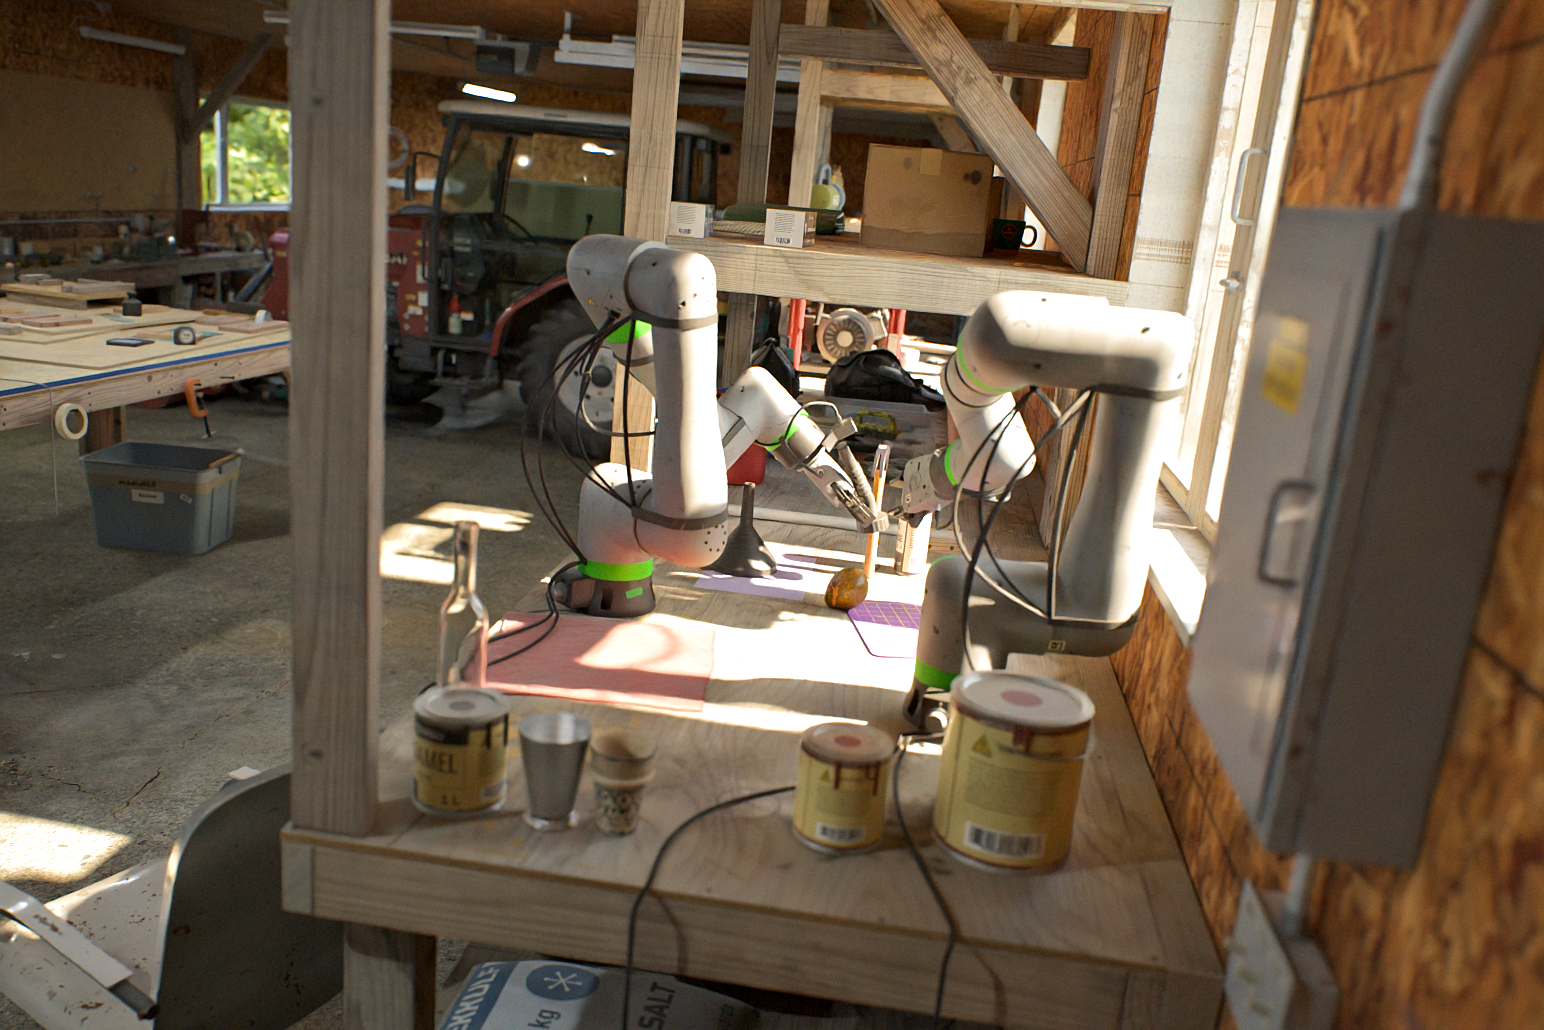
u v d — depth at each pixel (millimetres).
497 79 13771
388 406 9036
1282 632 939
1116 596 1817
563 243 8933
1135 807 1715
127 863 3164
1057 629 1846
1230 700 1052
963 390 2022
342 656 1404
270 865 1943
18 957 2089
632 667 2030
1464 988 837
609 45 7045
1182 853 1615
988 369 1713
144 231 10439
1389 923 967
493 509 6650
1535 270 821
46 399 3976
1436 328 837
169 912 1755
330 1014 2686
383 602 5144
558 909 1433
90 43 9512
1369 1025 981
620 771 1474
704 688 1970
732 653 2133
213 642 4582
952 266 2620
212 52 11089
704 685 1982
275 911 1998
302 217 1291
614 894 1420
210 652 4491
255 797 1855
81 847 3215
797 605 2408
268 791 1870
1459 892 861
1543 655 788
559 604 2292
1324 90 1399
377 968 1544
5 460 6714
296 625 1402
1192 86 2488
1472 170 982
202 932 1886
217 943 1925
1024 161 2803
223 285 10952
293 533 1376
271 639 4659
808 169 5528
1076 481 2926
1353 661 897
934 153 3047
